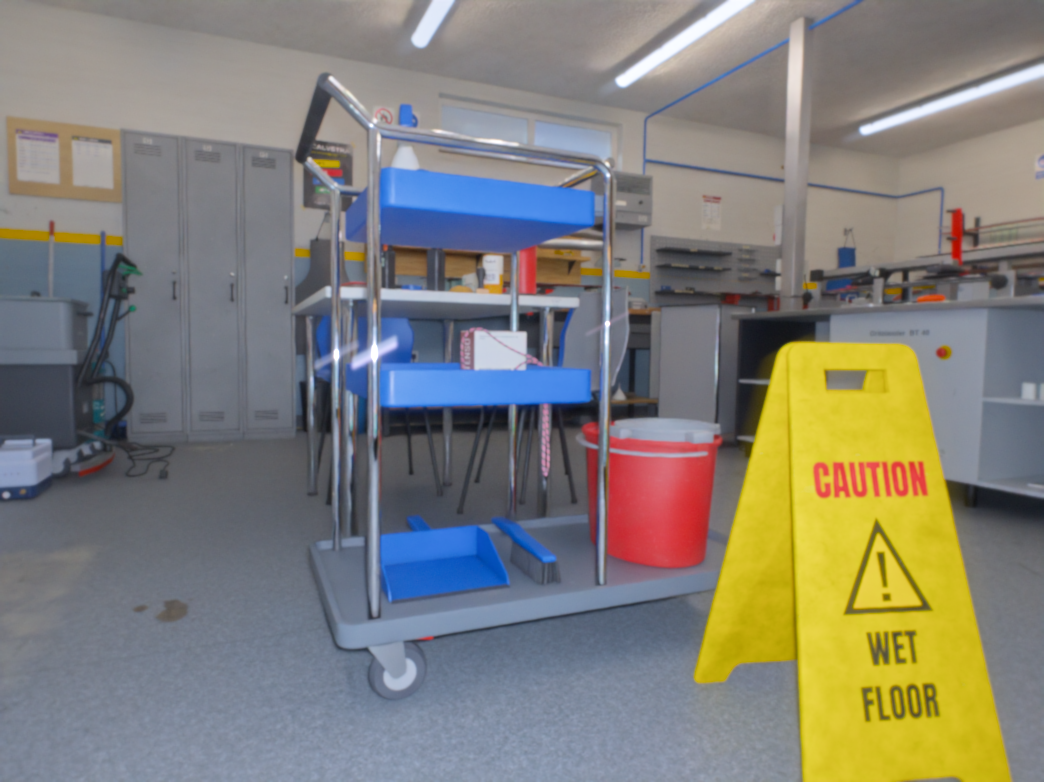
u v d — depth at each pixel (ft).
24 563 5.742
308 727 3.342
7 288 12.765
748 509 3.468
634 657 4.147
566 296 17.536
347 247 15.231
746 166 19.617
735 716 3.495
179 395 12.643
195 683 3.759
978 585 5.514
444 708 3.534
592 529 4.932
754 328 11.967
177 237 12.459
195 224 12.565
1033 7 12.333
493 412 9.272
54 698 3.582
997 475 8.235
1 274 12.714
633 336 16.129
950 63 14.768
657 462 4.358
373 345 3.304
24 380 8.932
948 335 8.390
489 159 16.449
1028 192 18.530
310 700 3.596
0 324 8.802
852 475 3.033
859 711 2.814
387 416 13.929
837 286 21.142
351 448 5.488
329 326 9.221
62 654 4.085
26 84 12.680
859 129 19.239
